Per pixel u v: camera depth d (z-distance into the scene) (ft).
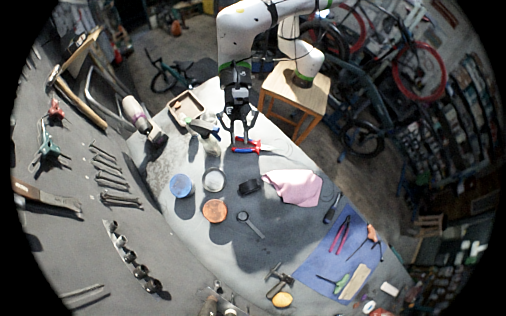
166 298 0.416
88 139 0.676
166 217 1.373
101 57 1.544
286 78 2.765
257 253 1.356
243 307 0.846
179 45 7.524
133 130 1.822
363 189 4.960
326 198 1.687
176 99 1.923
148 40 8.082
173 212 1.412
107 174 0.788
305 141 5.473
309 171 1.762
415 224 4.301
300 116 5.921
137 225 0.790
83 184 0.436
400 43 1.347
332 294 1.118
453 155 2.680
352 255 1.358
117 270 0.303
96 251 0.261
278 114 5.814
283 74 2.809
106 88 1.612
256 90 6.213
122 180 0.989
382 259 1.281
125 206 0.802
